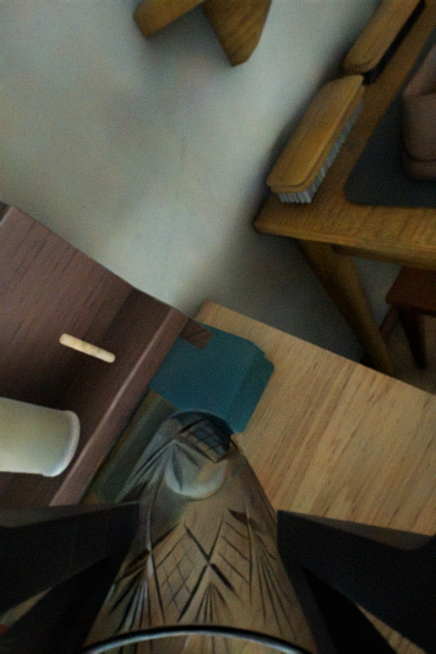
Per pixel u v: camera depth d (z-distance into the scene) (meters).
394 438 0.235
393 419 0.240
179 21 0.289
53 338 0.164
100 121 0.274
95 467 0.157
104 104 0.272
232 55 0.324
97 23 0.250
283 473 0.271
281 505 0.261
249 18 0.282
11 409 0.137
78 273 0.161
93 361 0.177
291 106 0.412
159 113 0.305
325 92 0.377
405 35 0.393
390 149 0.330
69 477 0.149
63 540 0.050
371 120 0.369
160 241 0.353
